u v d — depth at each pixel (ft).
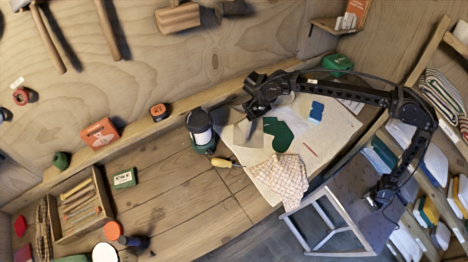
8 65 0.719
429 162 1.961
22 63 0.830
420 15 1.734
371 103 1.181
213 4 1.713
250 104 2.014
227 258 3.723
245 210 1.989
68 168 1.626
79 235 1.463
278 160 2.230
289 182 2.078
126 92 1.863
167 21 1.383
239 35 2.232
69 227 1.562
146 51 1.685
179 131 2.741
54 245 1.335
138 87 1.924
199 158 2.448
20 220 1.299
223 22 1.959
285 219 3.997
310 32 3.047
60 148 1.648
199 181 2.231
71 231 1.533
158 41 1.688
